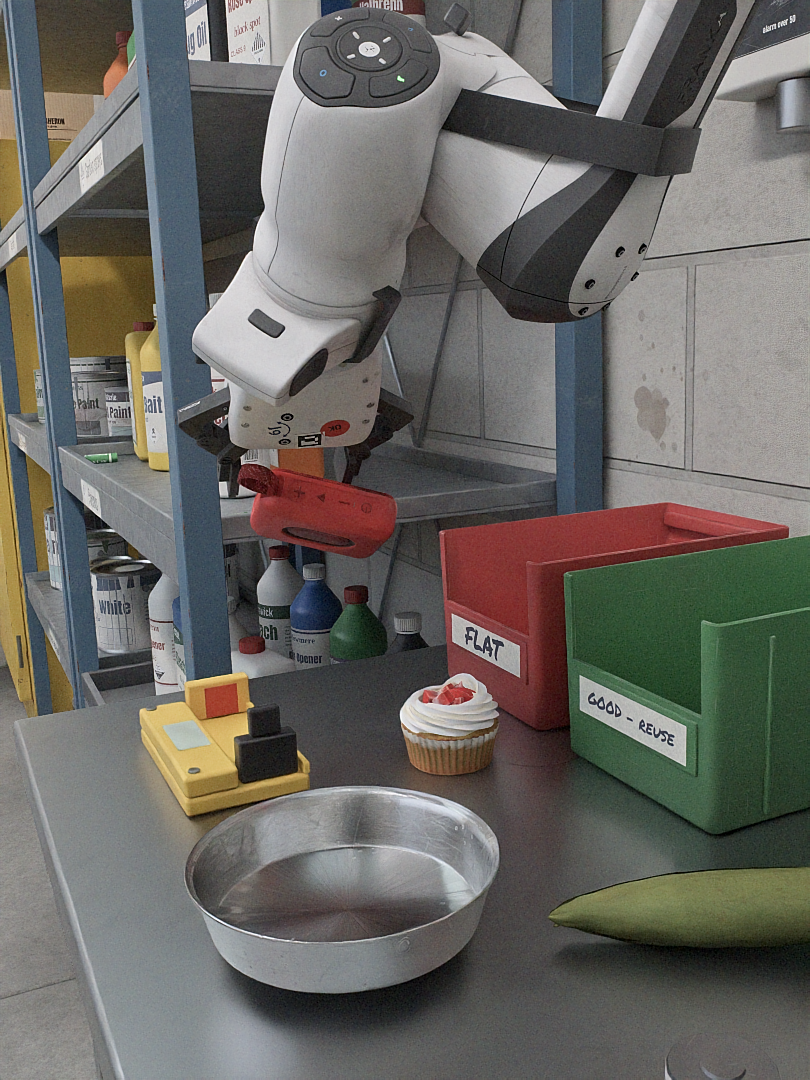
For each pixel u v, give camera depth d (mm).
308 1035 434
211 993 465
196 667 946
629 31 1003
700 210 943
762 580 765
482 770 688
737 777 585
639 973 467
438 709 679
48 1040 1755
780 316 871
